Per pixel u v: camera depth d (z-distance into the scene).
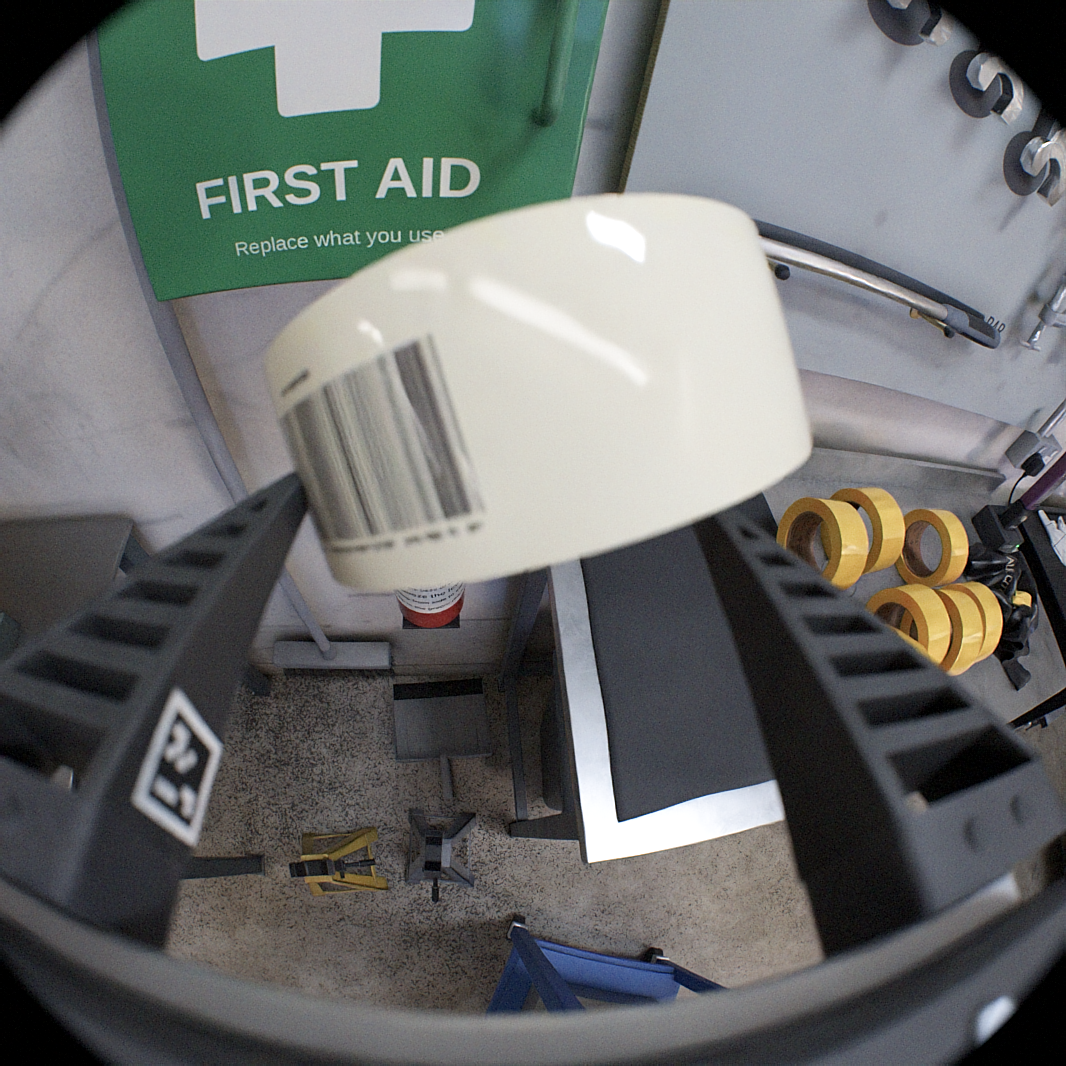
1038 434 0.611
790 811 0.057
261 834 1.013
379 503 0.075
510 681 1.189
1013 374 0.477
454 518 0.071
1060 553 0.713
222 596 0.062
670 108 0.263
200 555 0.069
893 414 0.603
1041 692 0.523
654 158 0.300
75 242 0.280
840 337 0.451
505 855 1.085
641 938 0.986
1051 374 0.466
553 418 0.065
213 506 0.644
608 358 0.063
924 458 0.697
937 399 0.529
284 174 0.210
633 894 1.053
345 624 1.016
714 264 0.066
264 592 0.076
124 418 0.477
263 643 1.080
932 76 0.188
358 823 1.078
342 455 0.075
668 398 0.066
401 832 1.083
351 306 0.065
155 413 0.483
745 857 1.120
